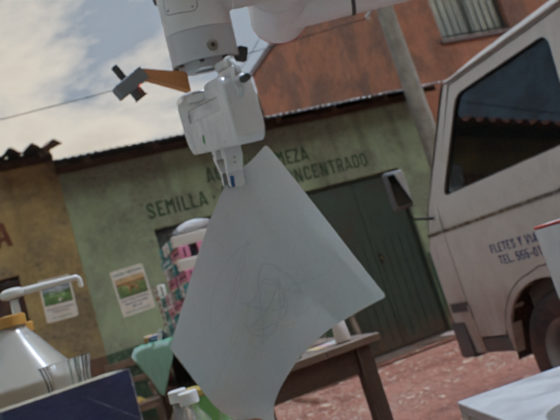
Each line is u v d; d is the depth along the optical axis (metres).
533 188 2.986
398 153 8.195
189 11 0.719
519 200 3.082
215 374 0.730
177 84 0.740
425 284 7.962
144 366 3.125
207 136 0.765
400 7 8.857
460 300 3.678
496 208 3.239
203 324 0.713
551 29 2.777
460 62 8.961
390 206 8.061
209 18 0.723
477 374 4.927
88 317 6.593
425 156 8.312
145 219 6.999
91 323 6.589
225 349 0.751
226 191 0.772
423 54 8.798
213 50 0.725
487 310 3.484
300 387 2.233
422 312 7.870
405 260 7.960
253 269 0.794
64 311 6.528
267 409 0.784
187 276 2.175
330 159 7.868
